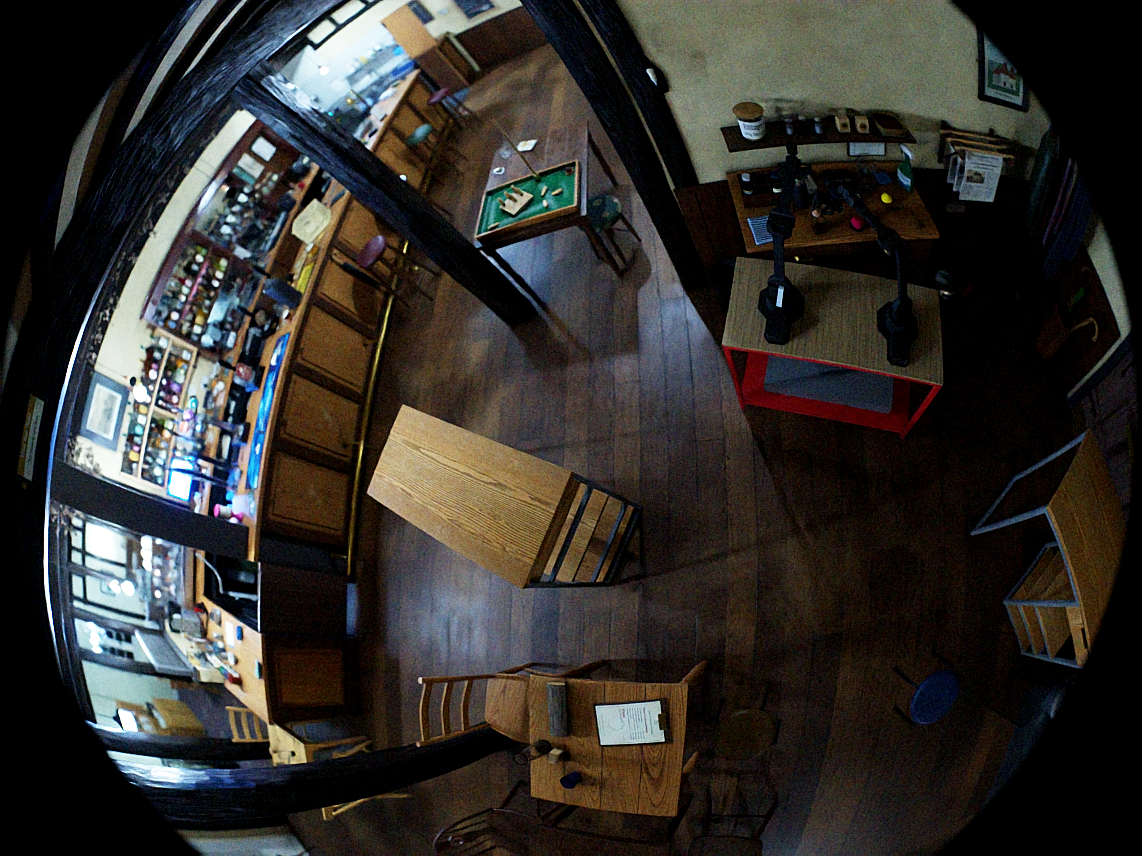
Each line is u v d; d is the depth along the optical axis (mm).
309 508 3121
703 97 1517
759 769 1804
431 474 2084
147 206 2167
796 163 1390
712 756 1956
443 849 1507
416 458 2155
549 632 2622
